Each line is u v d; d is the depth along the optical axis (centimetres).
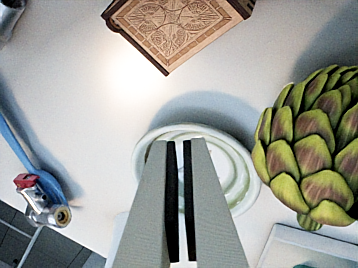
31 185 40.5
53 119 37.5
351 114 24.2
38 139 39.4
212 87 32.9
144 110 35.4
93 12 29.7
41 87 35.2
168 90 33.7
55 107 36.5
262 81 31.9
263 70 31.2
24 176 40.8
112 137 38.0
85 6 29.5
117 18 25.9
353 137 24.6
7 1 29.3
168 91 33.8
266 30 28.9
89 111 36.3
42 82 34.8
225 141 33.4
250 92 32.7
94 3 29.2
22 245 206.5
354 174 24.9
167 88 33.6
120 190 42.5
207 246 8.5
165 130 33.6
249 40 29.7
